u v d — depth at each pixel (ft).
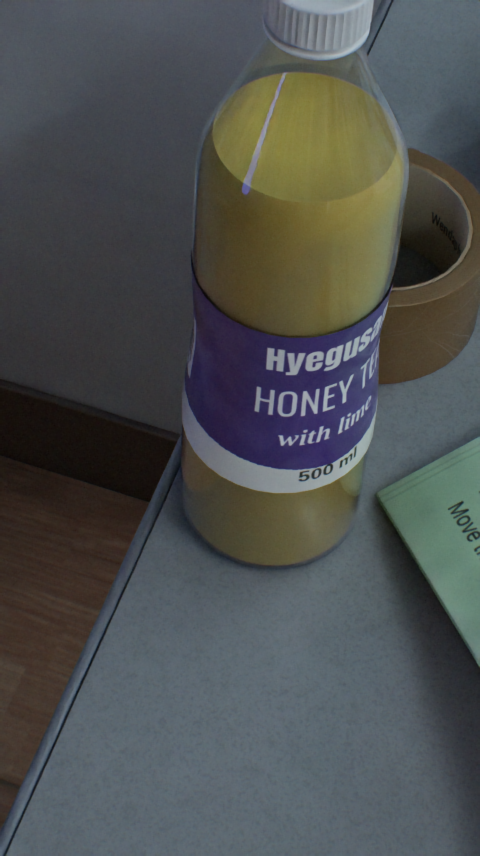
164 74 4.859
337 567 2.864
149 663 2.750
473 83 3.471
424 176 3.122
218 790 2.641
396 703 2.739
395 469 2.973
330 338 2.520
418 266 3.212
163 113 4.945
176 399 5.655
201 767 2.660
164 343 5.512
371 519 2.917
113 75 4.908
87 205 5.239
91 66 4.909
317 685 2.748
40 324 5.611
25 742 5.463
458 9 3.582
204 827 2.607
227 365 2.589
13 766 5.416
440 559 2.800
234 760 2.670
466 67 3.493
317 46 2.267
